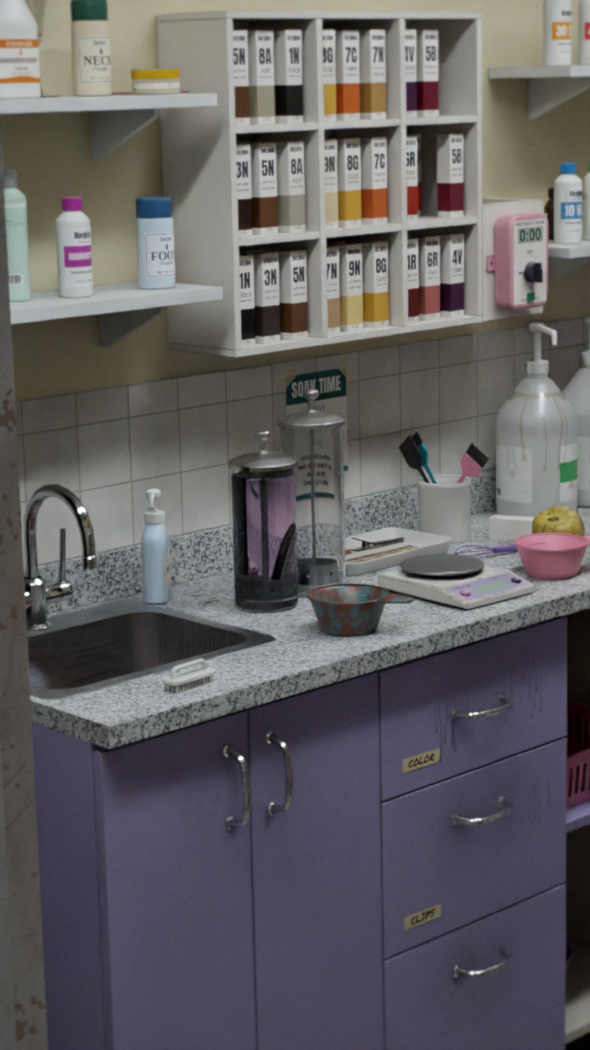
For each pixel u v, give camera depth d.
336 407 3.801
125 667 3.391
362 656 3.129
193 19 3.342
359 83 3.569
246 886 3.059
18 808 0.807
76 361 3.393
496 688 3.391
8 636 0.792
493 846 3.442
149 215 3.276
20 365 3.317
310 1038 3.200
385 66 3.588
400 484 3.950
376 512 3.899
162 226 3.282
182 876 2.968
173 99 3.197
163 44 3.402
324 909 3.182
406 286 3.650
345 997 3.242
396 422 3.919
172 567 3.570
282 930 3.125
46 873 2.971
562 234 3.972
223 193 3.355
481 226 3.762
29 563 3.274
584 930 4.072
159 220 3.278
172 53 3.390
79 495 3.424
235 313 3.384
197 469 3.593
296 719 3.083
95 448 3.433
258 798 3.051
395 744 3.241
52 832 2.944
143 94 3.244
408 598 3.226
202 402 3.580
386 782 3.239
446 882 3.372
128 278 3.443
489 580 3.448
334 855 3.180
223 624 3.301
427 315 3.735
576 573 3.572
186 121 3.392
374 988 3.287
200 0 3.466
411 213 3.664
